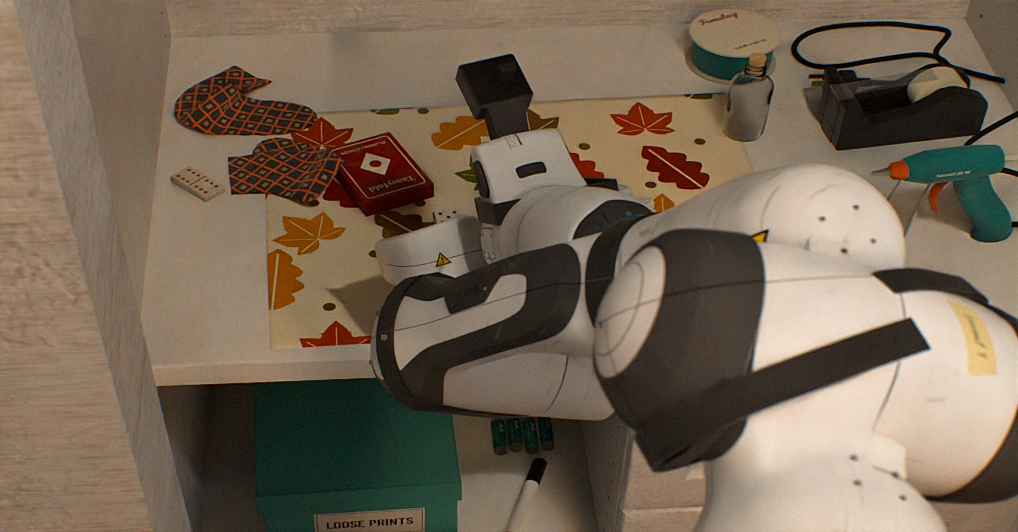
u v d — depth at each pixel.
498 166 1.158
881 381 0.679
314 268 1.397
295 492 1.603
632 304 0.687
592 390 1.073
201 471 1.722
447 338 0.997
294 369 1.325
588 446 1.761
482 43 1.652
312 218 1.446
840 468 0.664
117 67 1.291
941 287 0.724
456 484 1.618
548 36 1.664
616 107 1.576
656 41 1.661
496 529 1.706
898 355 0.677
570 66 1.626
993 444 0.702
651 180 1.495
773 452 0.670
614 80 1.610
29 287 0.944
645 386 0.679
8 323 0.968
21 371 1.004
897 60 1.647
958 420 0.692
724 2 1.671
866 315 0.684
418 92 1.588
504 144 1.162
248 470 1.757
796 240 0.766
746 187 0.795
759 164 1.517
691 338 0.666
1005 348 0.709
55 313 0.964
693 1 1.667
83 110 0.962
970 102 1.519
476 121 1.555
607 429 1.598
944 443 0.695
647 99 1.587
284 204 1.459
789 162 1.520
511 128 1.171
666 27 1.681
